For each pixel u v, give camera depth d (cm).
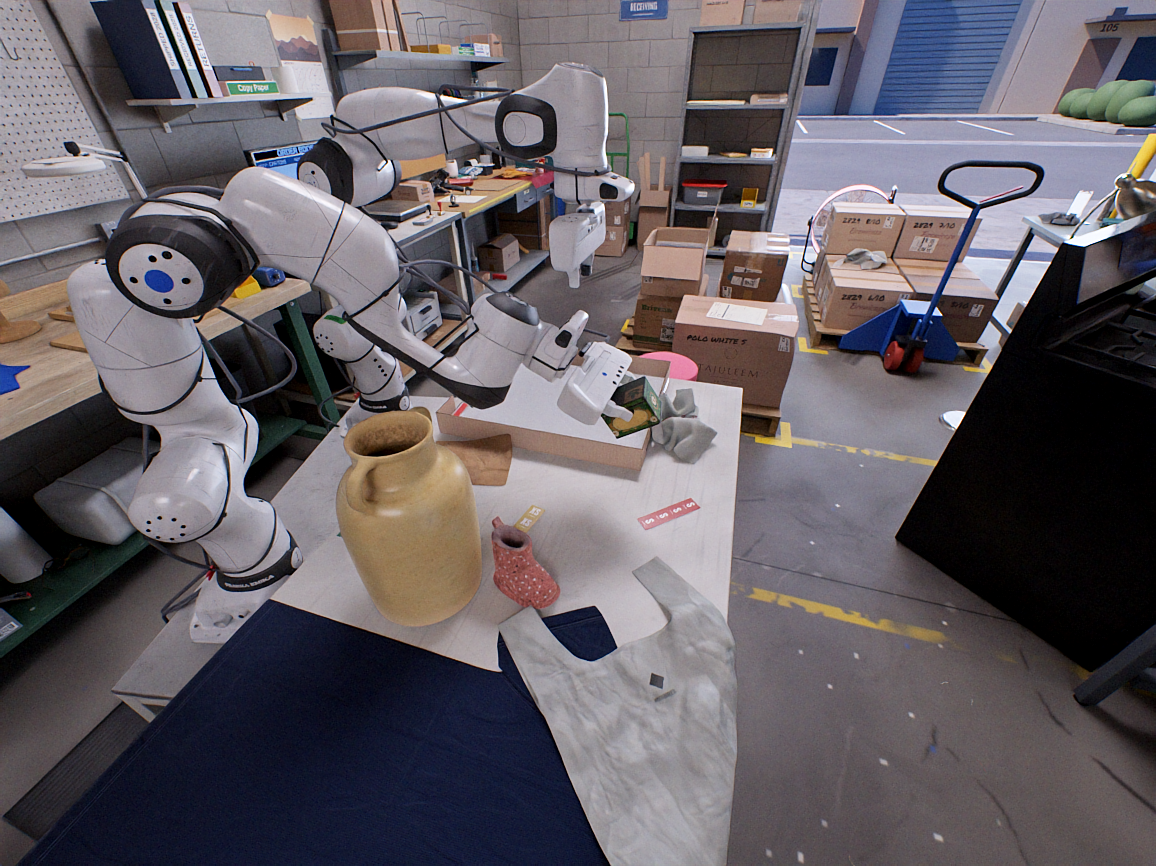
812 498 217.9
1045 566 154.4
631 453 100.3
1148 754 134.7
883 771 132.6
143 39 175.6
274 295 183.3
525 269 433.2
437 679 67.3
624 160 515.7
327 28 271.8
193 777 58.2
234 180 52.7
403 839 53.1
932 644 161.6
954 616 169.7
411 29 335.6
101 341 54.6
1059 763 133.4
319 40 268.3
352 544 64.2
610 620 74.5
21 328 157.3
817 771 132.9
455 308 362.4
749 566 188.5
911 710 145.1
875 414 270.2
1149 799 126.5
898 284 314.5
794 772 132.8
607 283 449.0
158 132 203.1
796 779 131.5
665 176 512.3
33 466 183.0
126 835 53.8
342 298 61.0
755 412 251.5
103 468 181.6
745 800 127.9
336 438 133.0
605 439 107.2
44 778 134.1
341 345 105.5
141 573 191.1
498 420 113.9
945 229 339.7
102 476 177.9
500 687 66.3
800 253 512.3
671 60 455.0
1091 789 128.5
